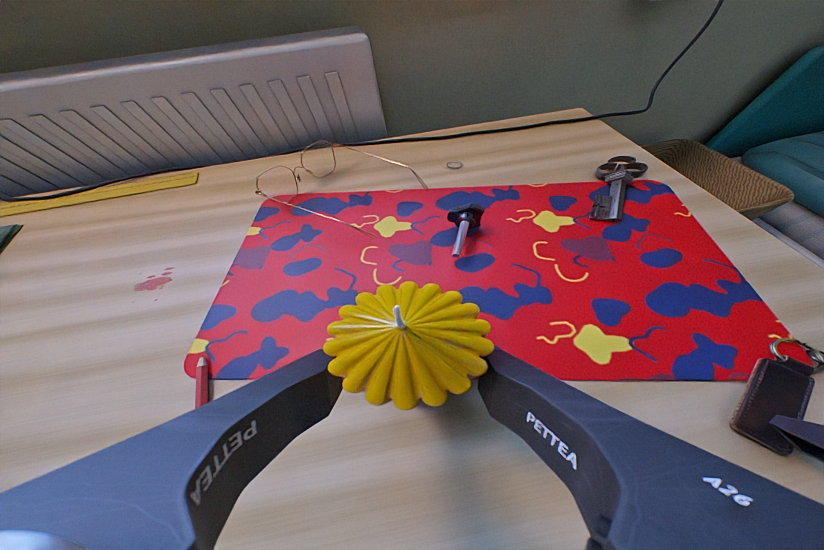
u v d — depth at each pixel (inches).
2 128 11.66
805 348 7.27
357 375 3.24
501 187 11.68
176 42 12.70
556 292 8.62
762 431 6.01
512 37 15.16
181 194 12.97
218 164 15.07
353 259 9.92
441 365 3.14
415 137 14.56
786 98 21.40
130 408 7.49
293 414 3.17
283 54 11.16
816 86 20.85
